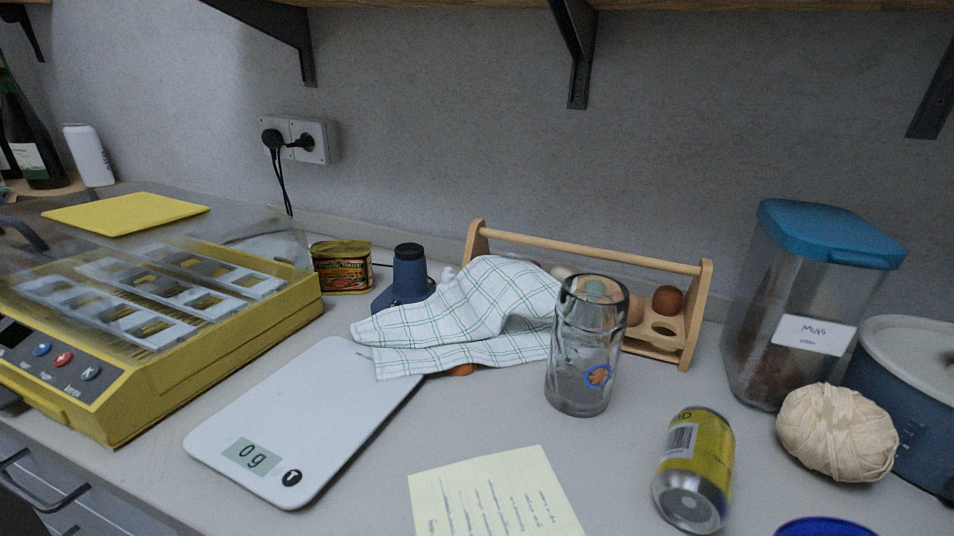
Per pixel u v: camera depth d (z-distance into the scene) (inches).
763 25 21.55
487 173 30.61
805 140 22.83
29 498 19.07
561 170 28.51
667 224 27.34
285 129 33.52
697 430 16.13
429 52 28.57
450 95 29.26
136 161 45.31
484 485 16.21
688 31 22.80
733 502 16.24
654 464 17.64
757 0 18.39
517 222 31.31
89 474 16.45
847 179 22.84
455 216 33.10
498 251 32.14
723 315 27.63
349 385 19.99
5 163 45.19
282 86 34.22
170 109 40.14
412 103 30.56
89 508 21.74
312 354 21.91
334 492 15.78
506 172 30.04
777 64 21.97
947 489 16.22
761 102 22.87
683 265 23.03
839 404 16.56
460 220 33.08
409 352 23.10
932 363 18.53
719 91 23.37
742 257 26.44
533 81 26.84
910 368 18.07
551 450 18.04
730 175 24.85
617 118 25.89
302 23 30.67
